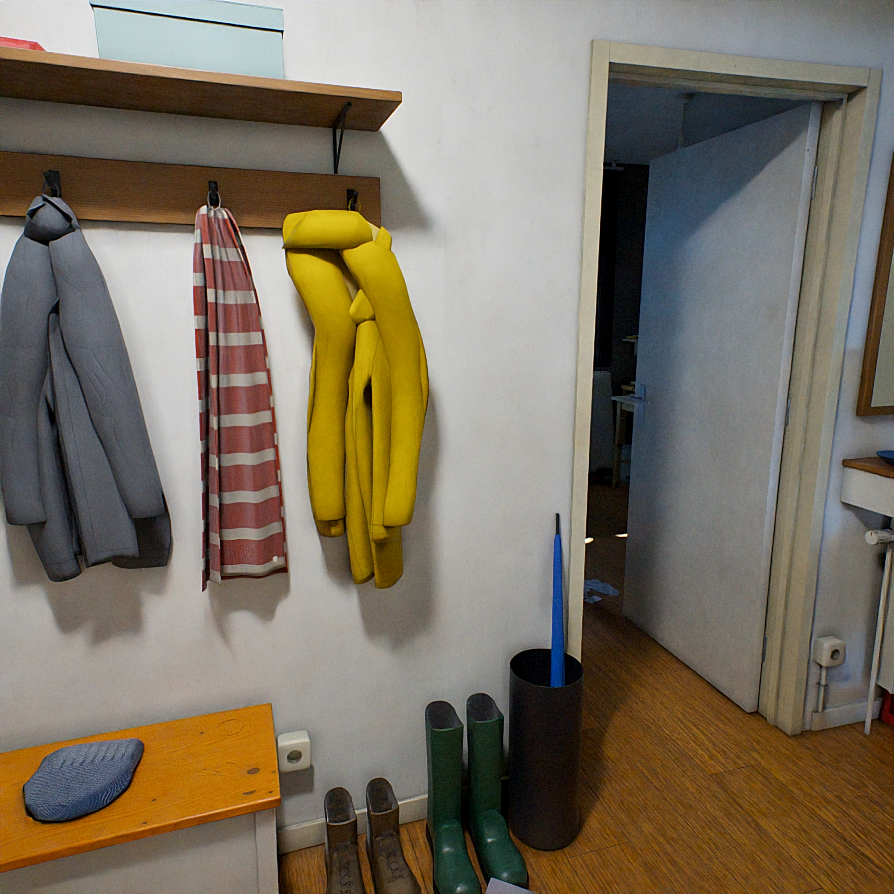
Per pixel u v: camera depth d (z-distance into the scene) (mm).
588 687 2588
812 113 2033
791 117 2095
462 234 1655
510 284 1717
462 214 1645
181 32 1211
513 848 1762
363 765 1858
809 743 2279
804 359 2134
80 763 1449
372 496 1558
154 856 1345
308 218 1430
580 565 1932
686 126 4544
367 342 1492
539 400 1805
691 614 2693
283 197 1498
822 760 2198
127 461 1405
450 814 1779
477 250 1674
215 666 1678
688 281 2586
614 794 2033
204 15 1213
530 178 1679
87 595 1556
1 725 1556
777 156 2152
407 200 1599
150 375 1505
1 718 1553
